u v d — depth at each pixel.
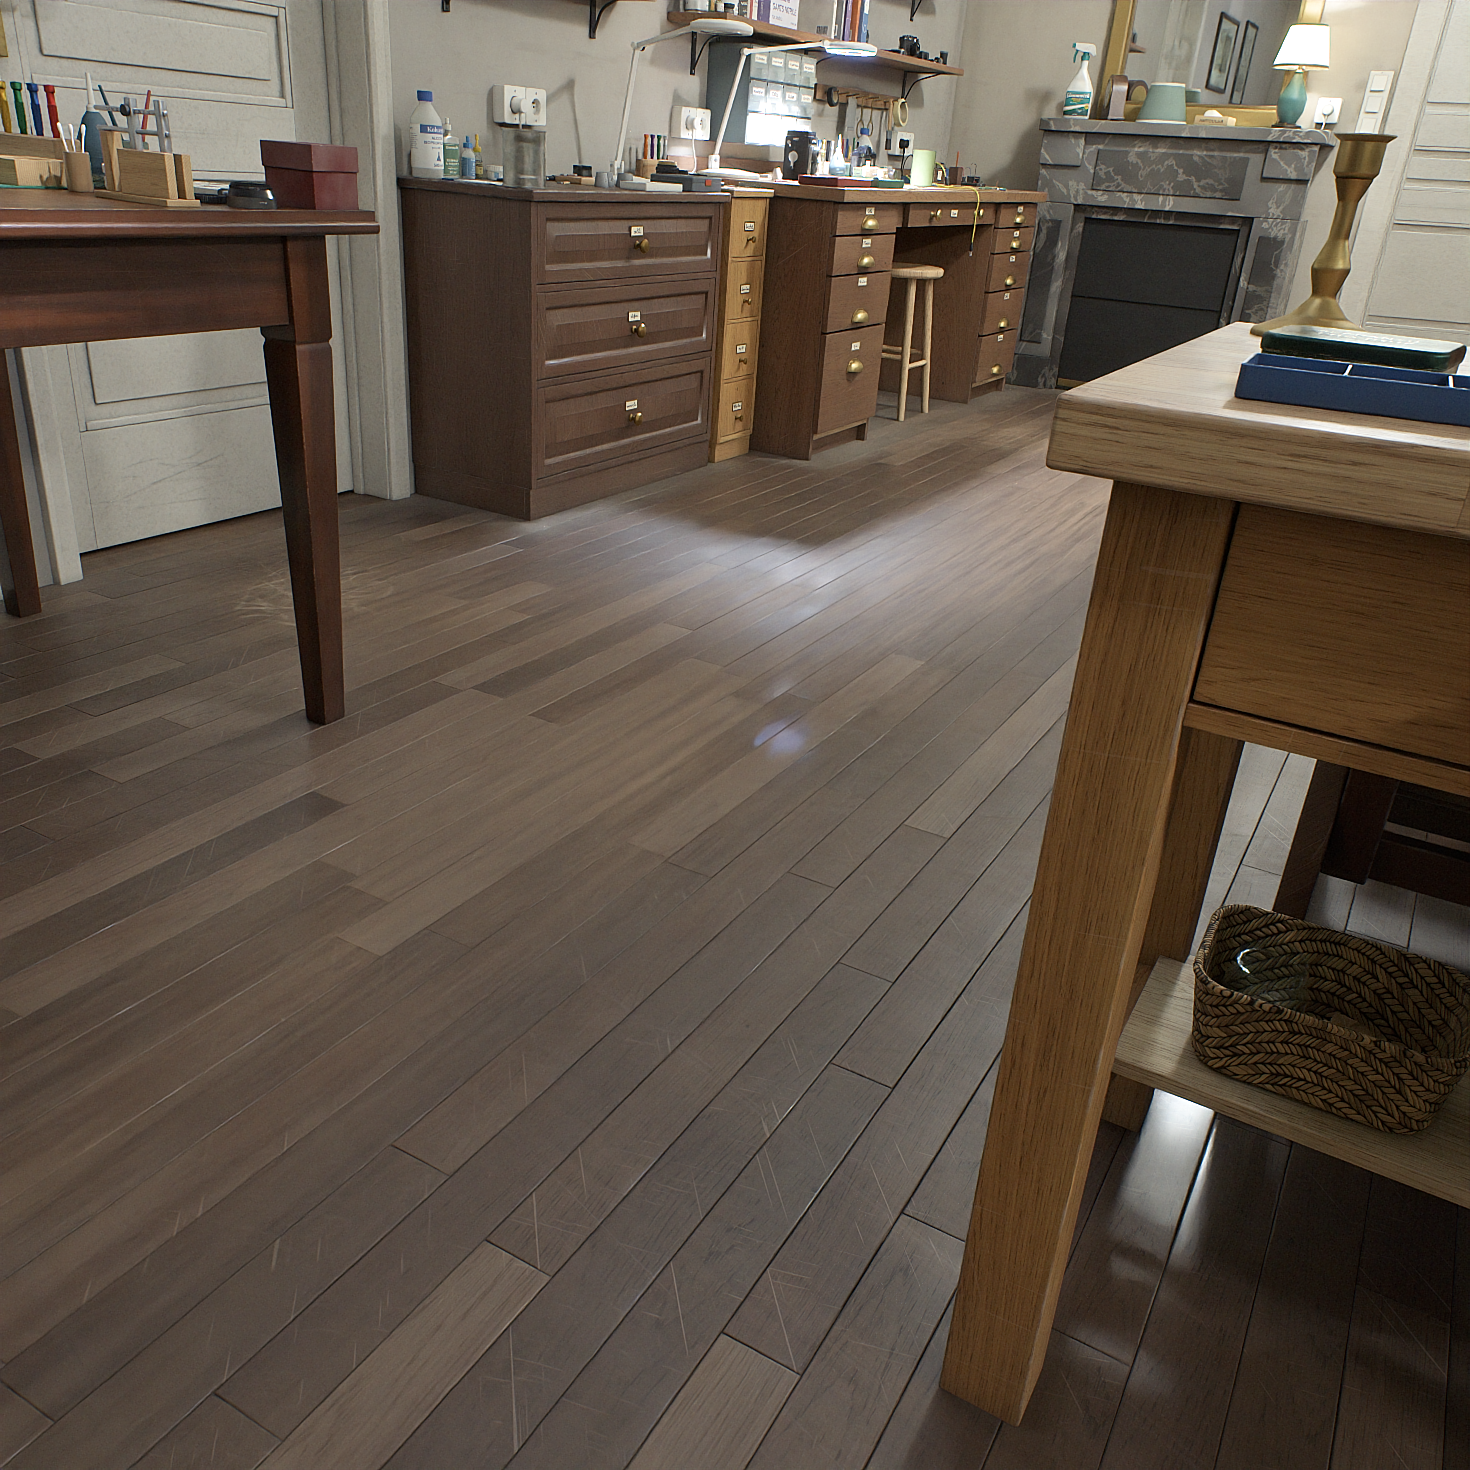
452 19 3.012
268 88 2.774
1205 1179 1.224
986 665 2.444
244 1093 1.242
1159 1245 1.145
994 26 5.447
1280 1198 1.209
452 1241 1.094
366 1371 0.977
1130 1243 1.144
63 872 1.578
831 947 1.536
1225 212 5.017
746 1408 0.969
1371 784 1.262
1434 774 0.674
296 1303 1.028
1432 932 1.663
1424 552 0.643
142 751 1.883
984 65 5.516
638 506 3.342
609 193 3.047
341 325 3.097
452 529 3.033
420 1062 1.299
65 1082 1.242
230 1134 1.192
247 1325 1.007
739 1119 1.253
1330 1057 0.980
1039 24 5.359
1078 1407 0.990
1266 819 1.927
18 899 1.517
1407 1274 1.136
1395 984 1.075
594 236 3.065
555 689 2.197
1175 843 1.154
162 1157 1.161
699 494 3.502
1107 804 0.765
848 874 1.695
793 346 3.873
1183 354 0.843
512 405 3.050
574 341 3.103
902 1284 1.084
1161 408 0.644
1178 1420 0.987
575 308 3.084
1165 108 5.017
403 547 2.877
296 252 1.707
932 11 5.202
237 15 2.668
